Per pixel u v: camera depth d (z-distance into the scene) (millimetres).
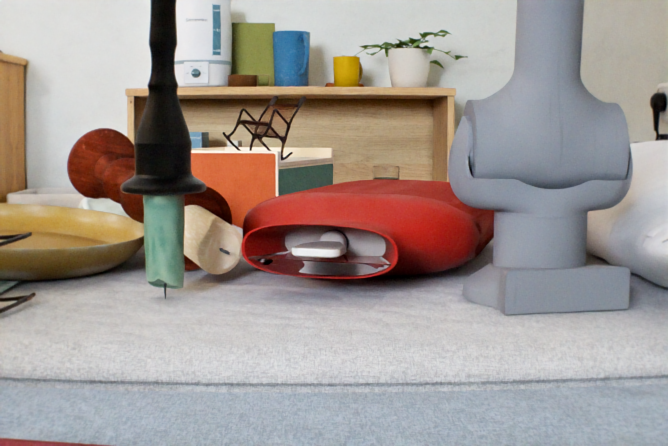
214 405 354
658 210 574
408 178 2668
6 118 2469
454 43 2652
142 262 739
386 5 2636
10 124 2505
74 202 2342
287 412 345
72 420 328
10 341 457
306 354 454
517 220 557
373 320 519
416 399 363
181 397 365
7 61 2438
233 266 646
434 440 312
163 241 564
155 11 552
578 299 532
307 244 586
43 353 449
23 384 431
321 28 2640
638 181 684
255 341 469
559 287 529
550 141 540
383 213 632
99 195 855
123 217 795
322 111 2641
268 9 2630
